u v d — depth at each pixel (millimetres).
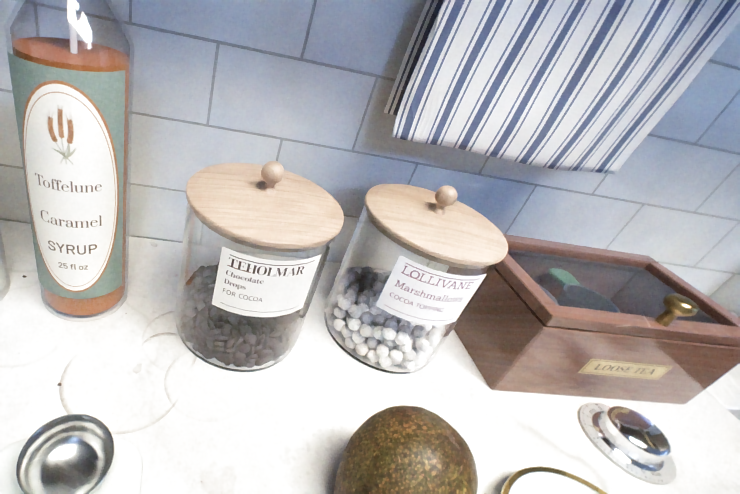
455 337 428
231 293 283
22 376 293
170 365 327
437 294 308
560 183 457
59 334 329
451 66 300
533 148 342
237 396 316
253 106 385
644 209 486
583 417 367
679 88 329
